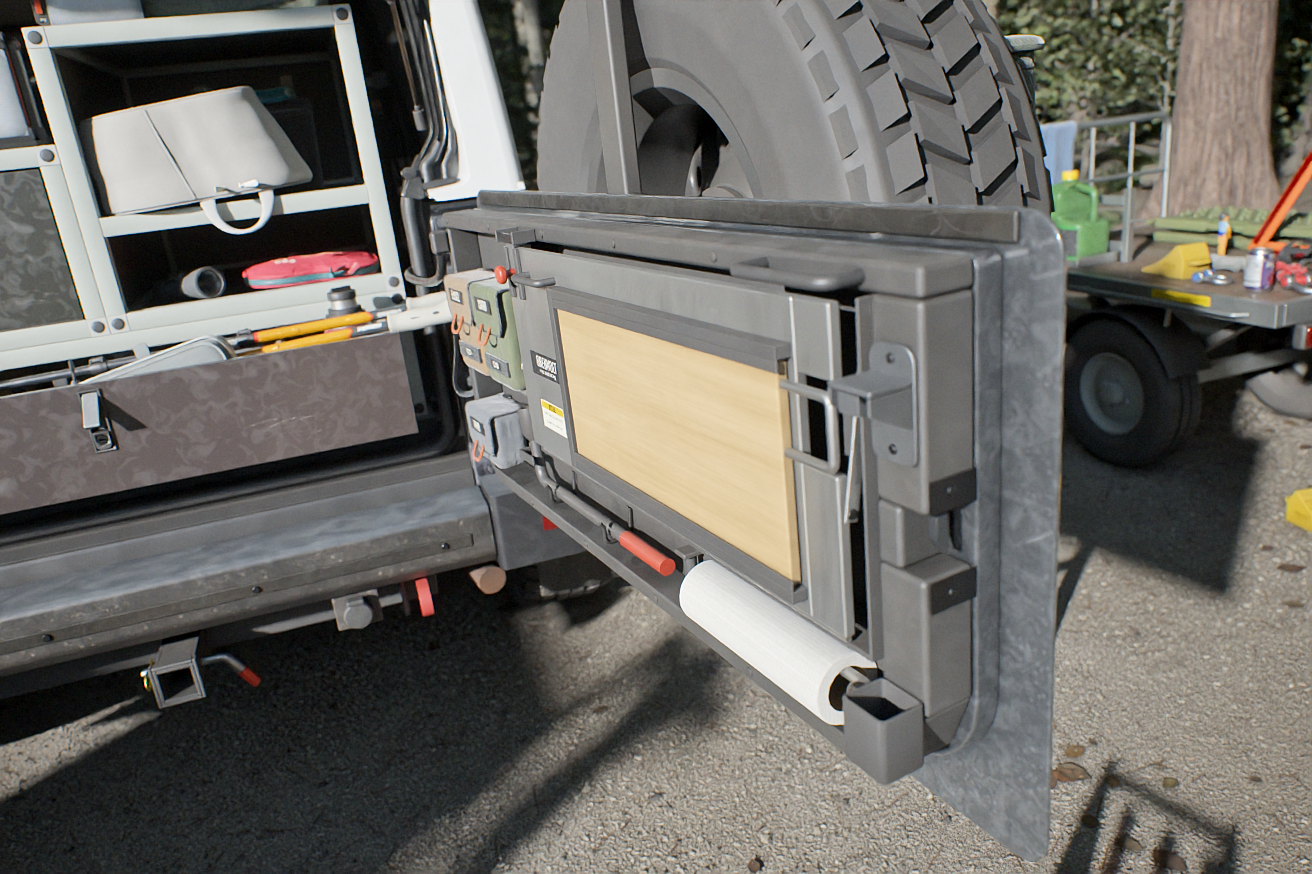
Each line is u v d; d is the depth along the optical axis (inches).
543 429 48.27
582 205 45.82
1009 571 27.05
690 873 65.26
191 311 67.14
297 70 88.92
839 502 27.29
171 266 89.52
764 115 35.52
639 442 37.18
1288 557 96.65
